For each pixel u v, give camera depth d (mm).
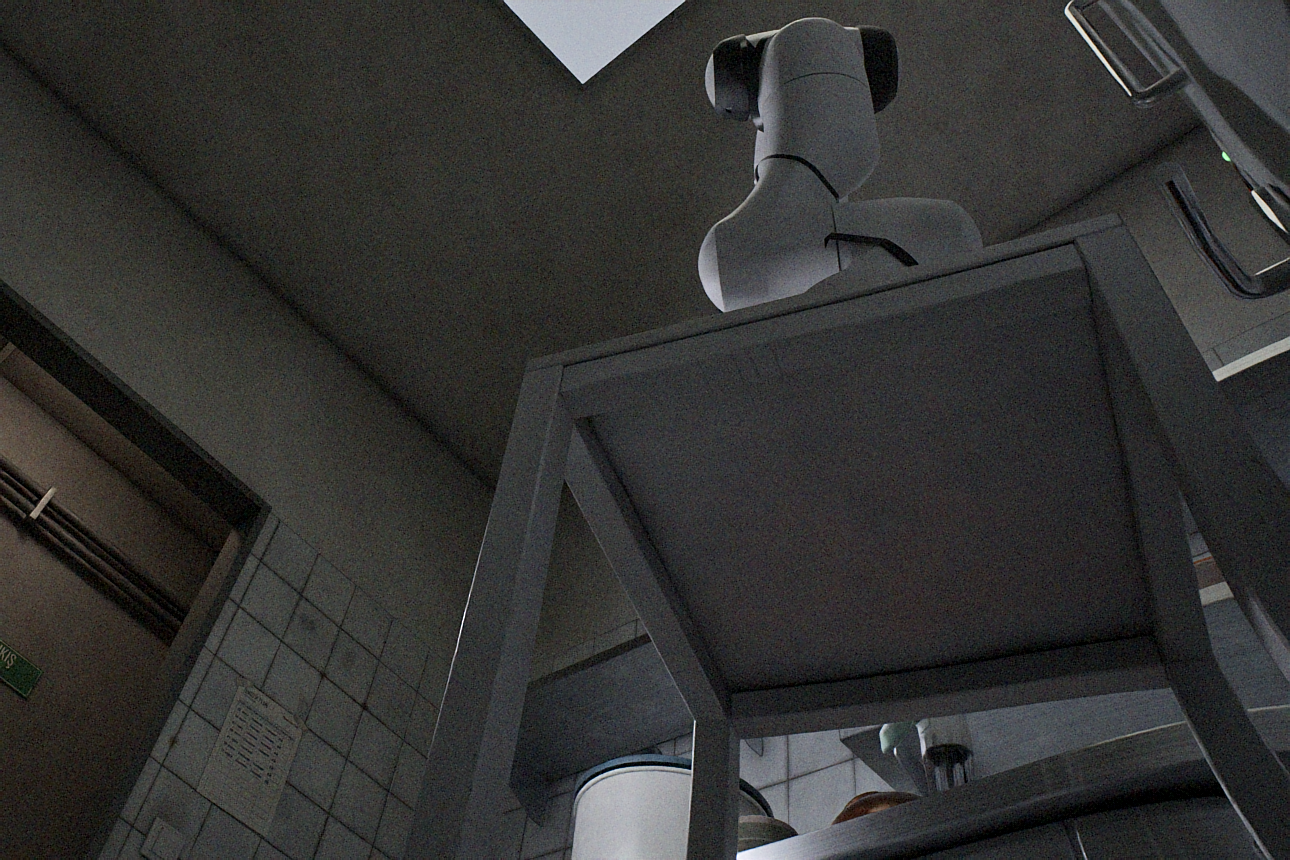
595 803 1641
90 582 3782
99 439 4050
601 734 2401
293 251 3339
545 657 2946
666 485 758
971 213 2708
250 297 3344
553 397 695
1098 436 647
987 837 988
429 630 3085
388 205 3154
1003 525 701
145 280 3077
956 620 755
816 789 1964
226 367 3104
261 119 3111
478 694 512
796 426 702
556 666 2876
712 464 737
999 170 2631
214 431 2939
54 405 4013
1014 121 2558
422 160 3042
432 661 3024
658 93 2756
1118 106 2469
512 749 507
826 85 1063
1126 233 567
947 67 2535
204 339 3106
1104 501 671
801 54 1097
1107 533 683
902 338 616
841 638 792
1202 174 2316
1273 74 501
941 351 646
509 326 3274
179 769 2330
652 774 1616
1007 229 2704
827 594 773
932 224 941
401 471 3381
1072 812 940
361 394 3454
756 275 989
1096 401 635
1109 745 927
